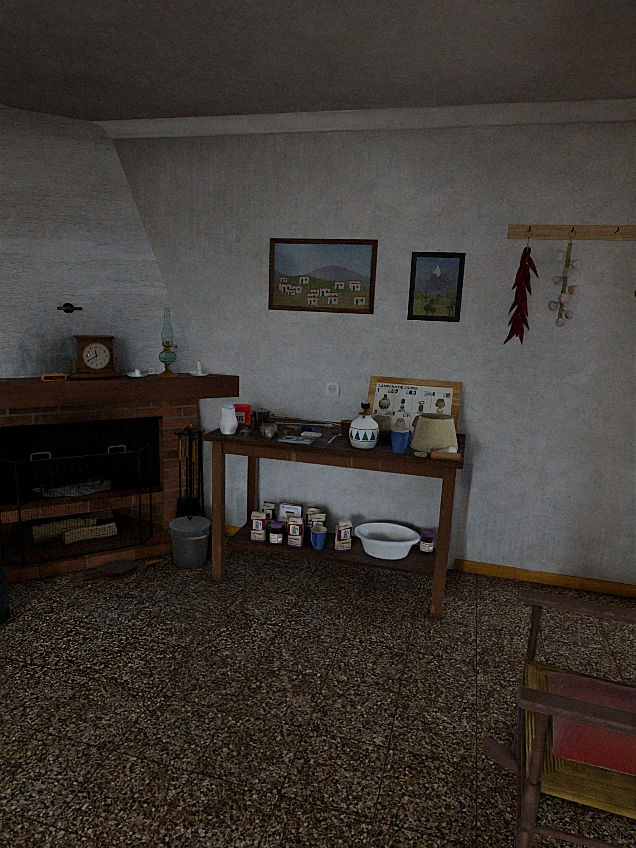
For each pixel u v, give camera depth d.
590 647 2.734
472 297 3.141
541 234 2.972
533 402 3.164
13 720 2.127
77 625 2.743
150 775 1.909
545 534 3.287
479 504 3.354
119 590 3.078
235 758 1.993
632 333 2.969
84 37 2.310
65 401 3.117
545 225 2.959
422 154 3.067
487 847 1.703
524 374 3.148
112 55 2.473
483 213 3.044
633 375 3.006
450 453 2.728
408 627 2.838
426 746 2.082
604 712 1.302
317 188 3.243
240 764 1.969
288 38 2.241
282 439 2.946
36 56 2.520
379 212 3.180
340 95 2.846
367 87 2.727
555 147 2.897
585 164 2.877
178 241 3.524
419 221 3.135
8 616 2.766
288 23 2.119
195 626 2.773
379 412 3.256
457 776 1.955
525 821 1.404
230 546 3.349
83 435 3.834
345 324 3.352
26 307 3.208
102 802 1.802
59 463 3.789
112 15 2.114
